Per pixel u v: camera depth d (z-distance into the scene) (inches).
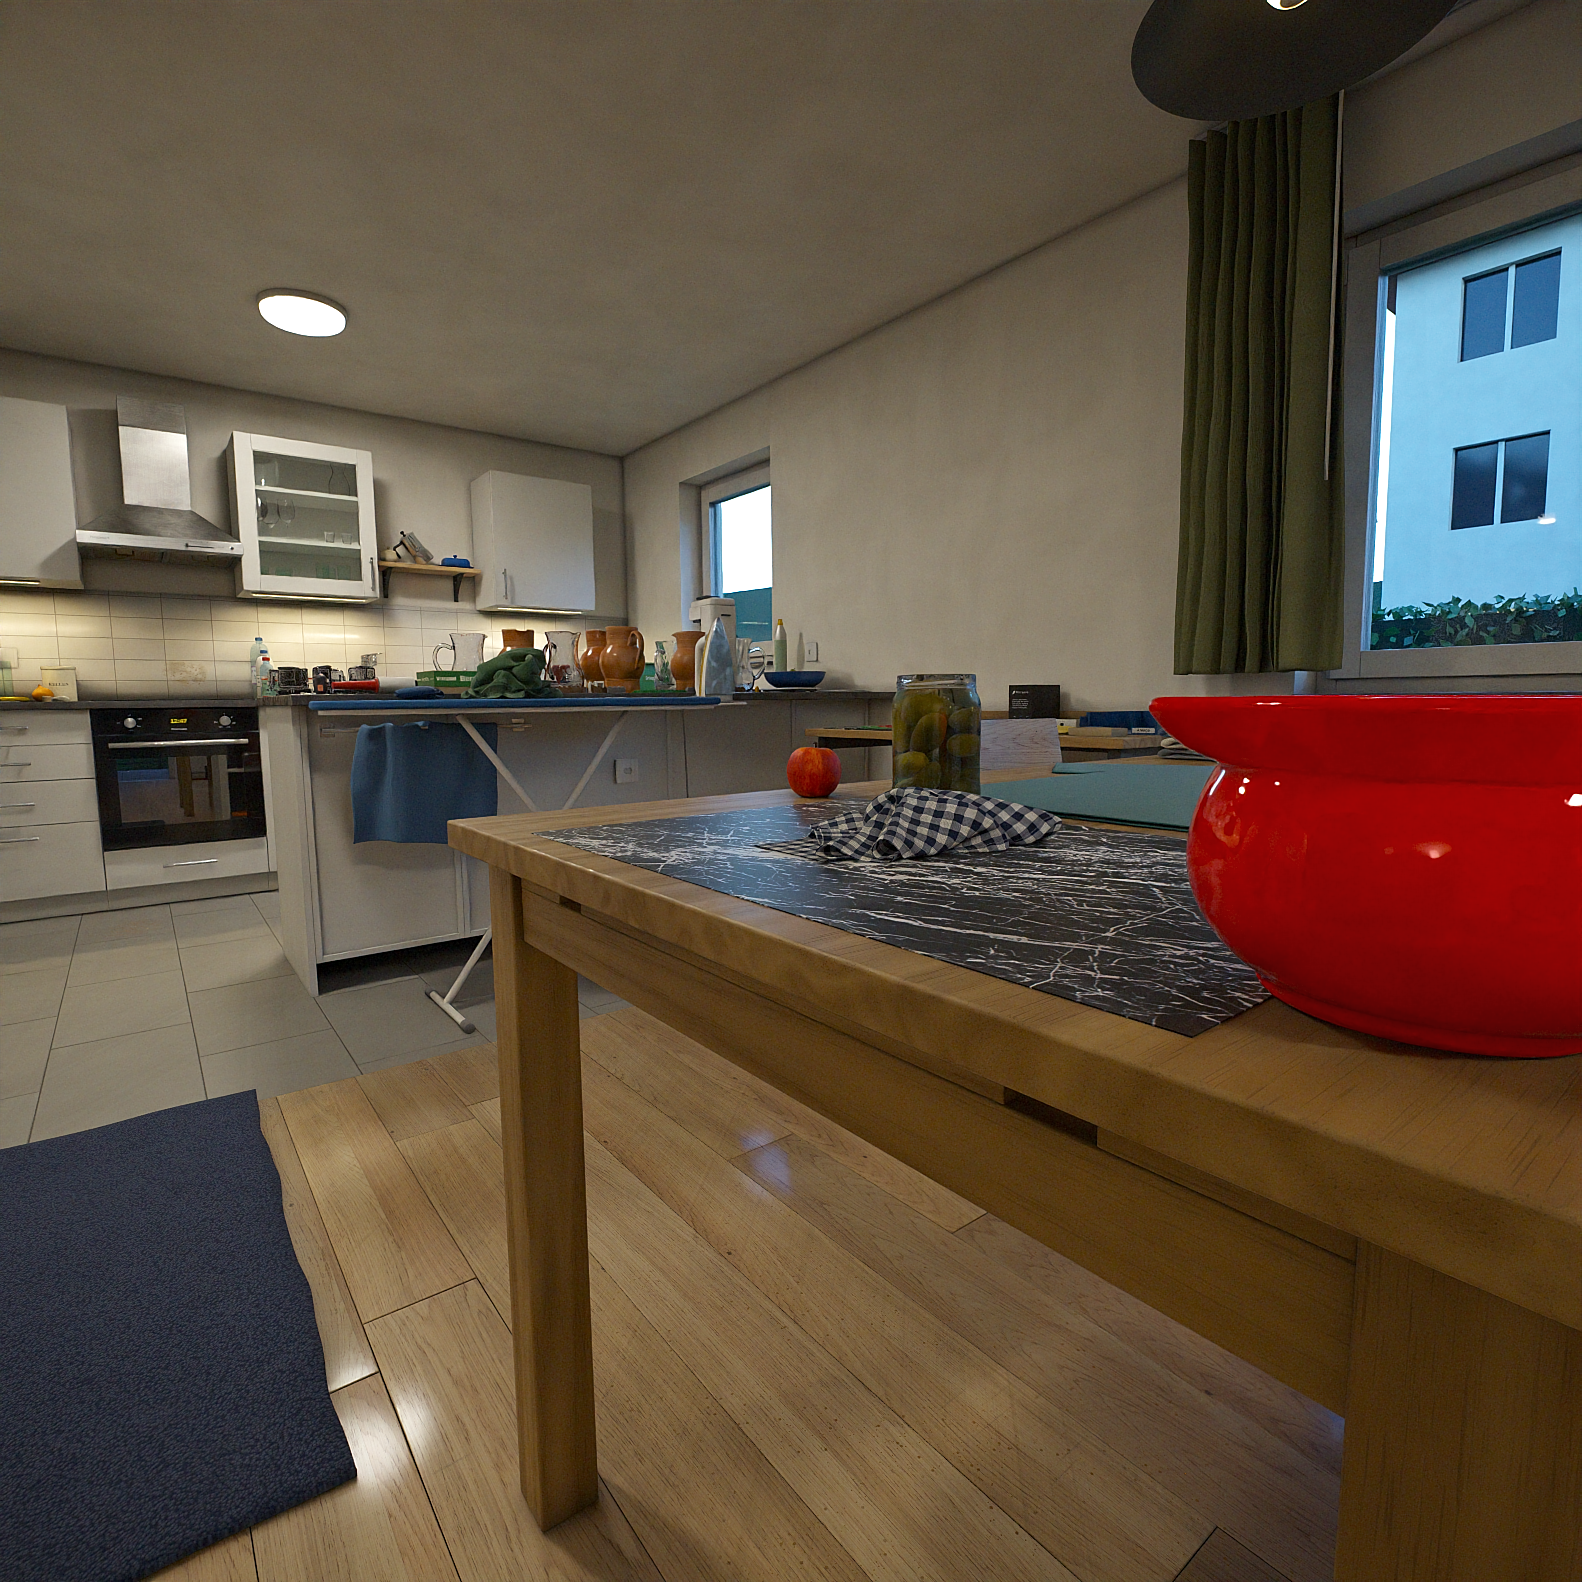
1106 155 97.22
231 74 82.68
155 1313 47.23
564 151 95.51
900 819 24.80
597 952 27.11
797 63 82.61
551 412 182.07
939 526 135.15
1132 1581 32.50
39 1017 93.69
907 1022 13.91
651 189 102.94
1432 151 82.05
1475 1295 9.00
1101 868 22.68
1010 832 25.90
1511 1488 8.84
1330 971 10.83
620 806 37.71
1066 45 80.55
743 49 80.72
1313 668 87.72
